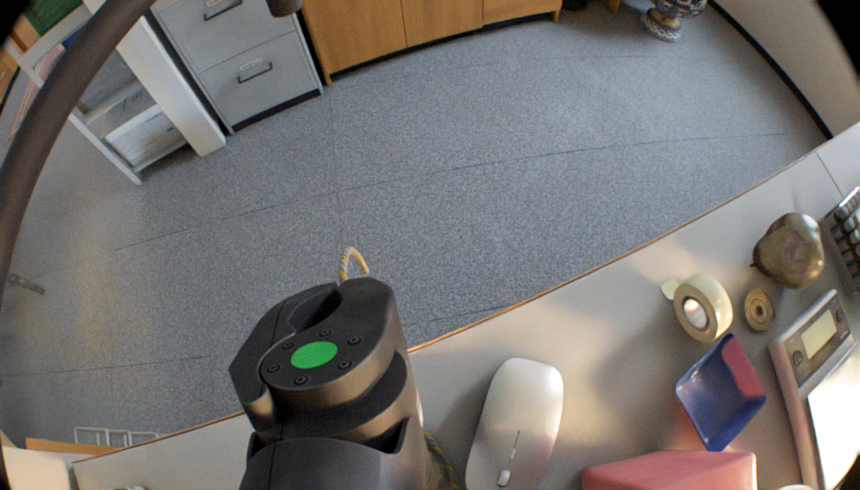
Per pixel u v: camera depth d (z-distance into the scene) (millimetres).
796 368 259
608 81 1553
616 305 327
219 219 1438
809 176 357
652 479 185
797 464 247
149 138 1411
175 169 1553
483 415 285
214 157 1550
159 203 1497
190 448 306
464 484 286
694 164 1385
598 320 324
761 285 318
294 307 196
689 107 1490
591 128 1465
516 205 1367
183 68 1249
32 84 2195
